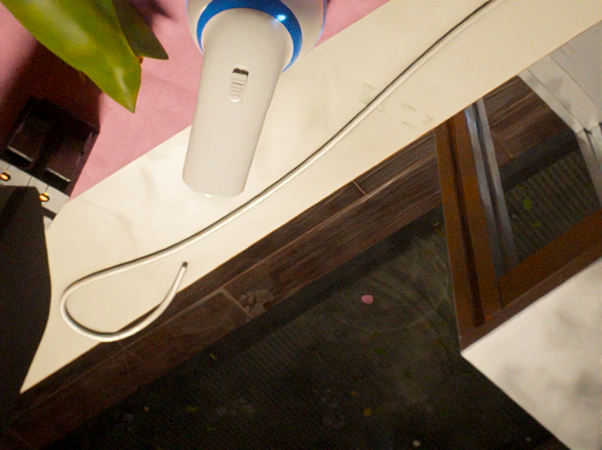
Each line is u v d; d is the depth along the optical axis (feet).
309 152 2.230
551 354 2.380
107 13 1.929
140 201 2.306
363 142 2.213
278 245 5.870
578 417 2.461
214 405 6.412
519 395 2.439
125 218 2.329
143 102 2.193
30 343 0.422
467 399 6.298
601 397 2.430
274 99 2.177
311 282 5.976
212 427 6.494
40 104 2.107
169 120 2.209
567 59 4.371
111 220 2.333
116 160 2.260
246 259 5.924
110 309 2.446
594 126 4.874
